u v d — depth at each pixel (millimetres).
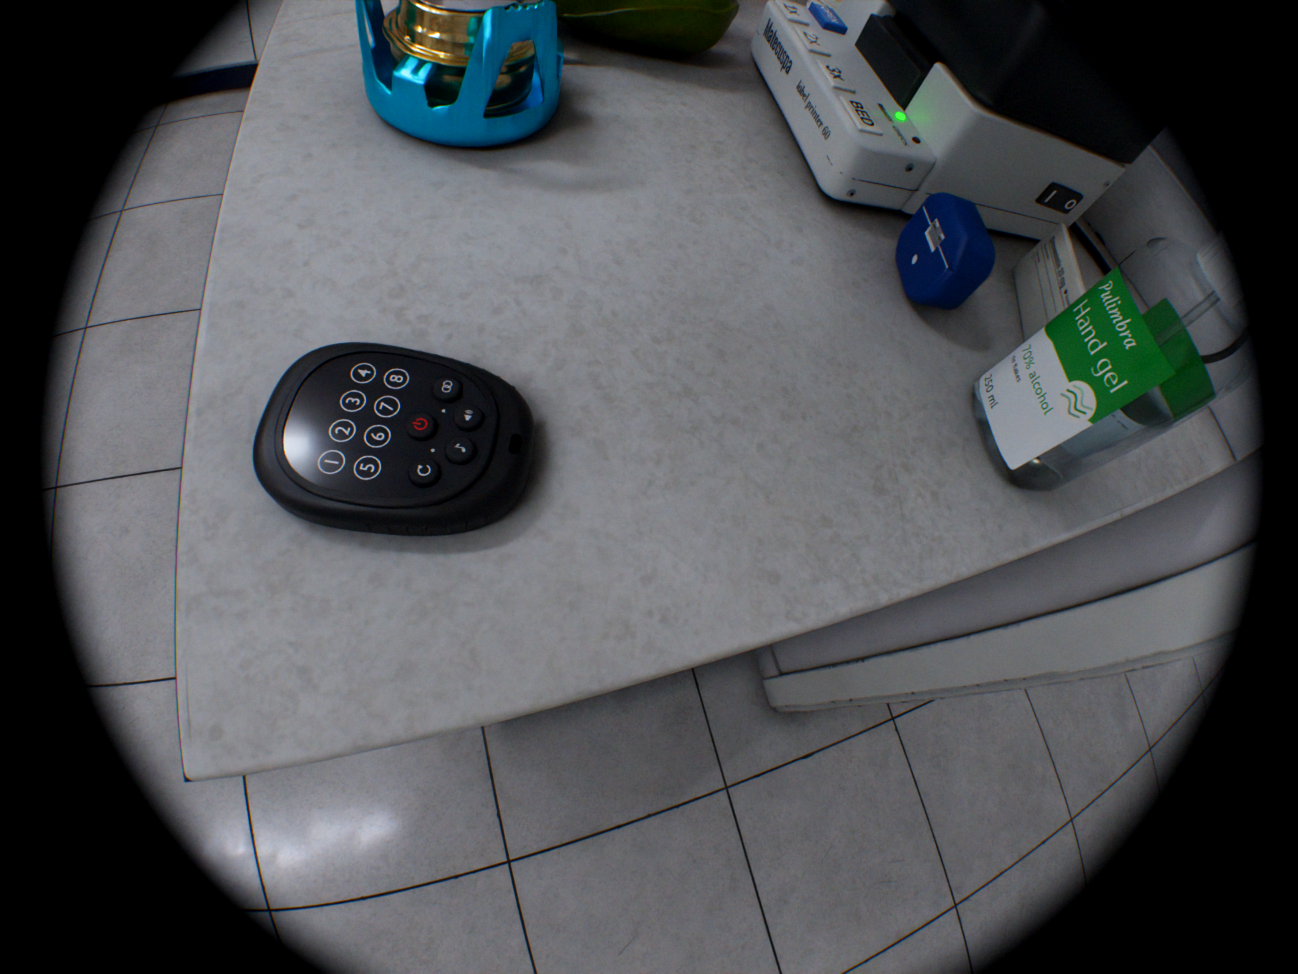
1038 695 1206
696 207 265
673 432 202
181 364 1045
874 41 300
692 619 171
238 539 147
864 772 1030
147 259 1128
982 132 255
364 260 202
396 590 153
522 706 148
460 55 216
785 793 978
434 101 232
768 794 970
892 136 267
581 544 173
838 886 919
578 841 862
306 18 269
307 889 723
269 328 179
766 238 268
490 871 809
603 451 190
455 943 746
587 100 286
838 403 229
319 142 225
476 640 153
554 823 867
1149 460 275
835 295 261
